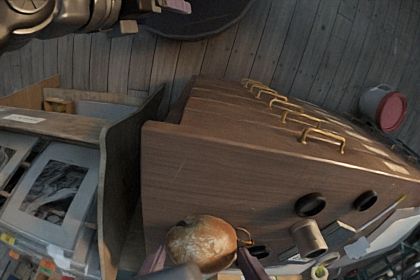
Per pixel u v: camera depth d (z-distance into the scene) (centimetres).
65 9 9.2
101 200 42.3
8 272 146.4
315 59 92.0
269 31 83.8
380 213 36.5
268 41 87.3
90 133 43.0
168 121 30.9
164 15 59.5
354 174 26.5
